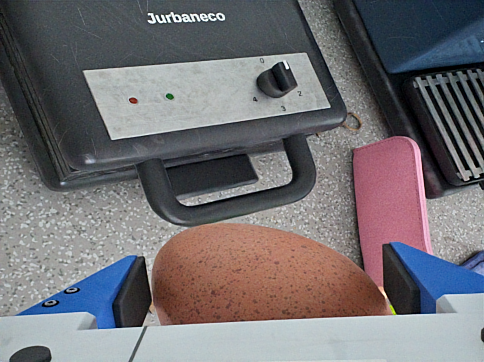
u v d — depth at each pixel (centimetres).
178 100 40.3
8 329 11.8
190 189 46.7
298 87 45.7
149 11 41.6
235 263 15.7
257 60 44.6
